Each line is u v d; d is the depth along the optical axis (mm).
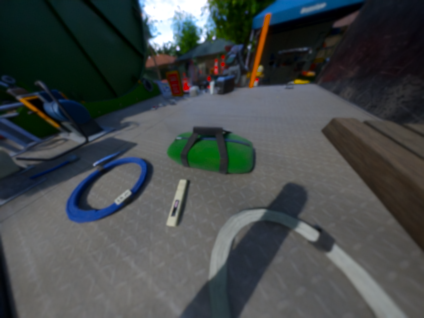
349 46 840
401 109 461
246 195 307
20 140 745
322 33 3958
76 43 955
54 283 215
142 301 185
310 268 191
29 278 226
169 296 186
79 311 185
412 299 157
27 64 777
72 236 279
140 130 766
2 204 387
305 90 1032
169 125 772
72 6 890
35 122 817
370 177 284
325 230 228
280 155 412
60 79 924
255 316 162
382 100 536
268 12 2745
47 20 806
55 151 672
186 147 351
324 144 429
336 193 282
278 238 227
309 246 212
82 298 196
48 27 816
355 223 230
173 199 325
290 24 4089
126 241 256
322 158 376
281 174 346
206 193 327
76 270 227
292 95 962
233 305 171
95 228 287
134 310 179
